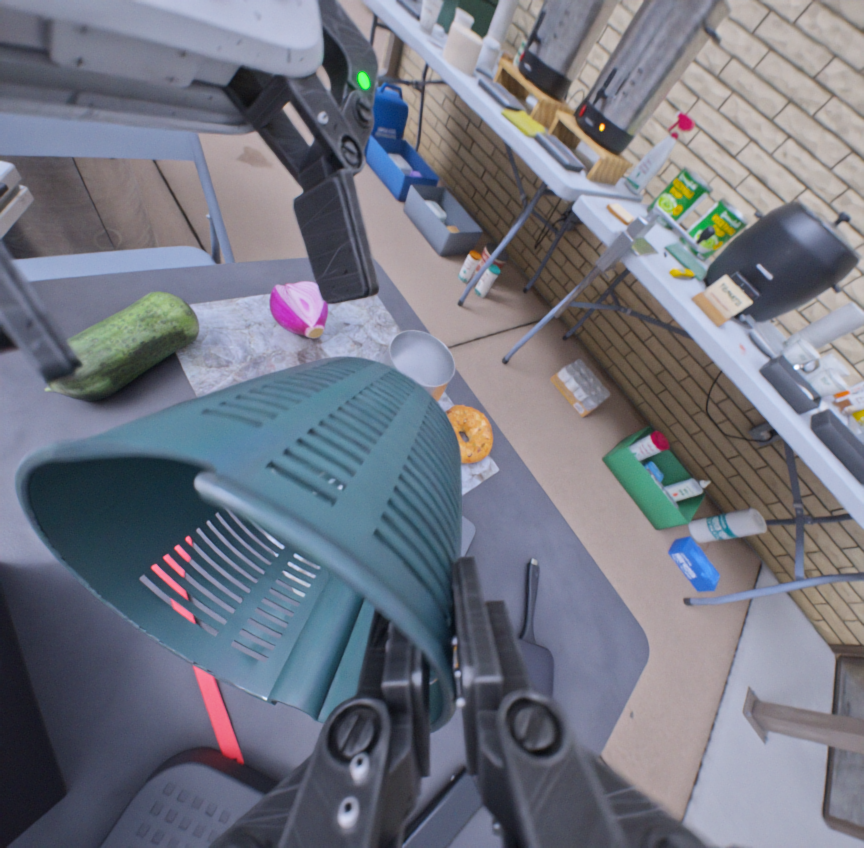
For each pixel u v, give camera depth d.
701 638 1.364
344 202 0.105
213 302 0.393
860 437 1.012
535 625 0.365
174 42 0.066
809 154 1.168
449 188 2.435
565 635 0.373
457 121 2.176
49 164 0.656
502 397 1.572
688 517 1.481
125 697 0.224
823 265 0.924
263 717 0.247
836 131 1.097
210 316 0.383
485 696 0.058
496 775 0.052
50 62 0.071
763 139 1.233
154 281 0.379
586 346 2.112
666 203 1.312
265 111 0.097
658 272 1.042
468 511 0.399
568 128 1.303
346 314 0.468
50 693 0.211
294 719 0.253
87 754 0.205
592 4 1.068
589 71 1.554
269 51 0.078
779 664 1.474
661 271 1.060
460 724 0.294
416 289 1.703
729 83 1.239
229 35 0.071
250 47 0.075
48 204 0.704
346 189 0.104
